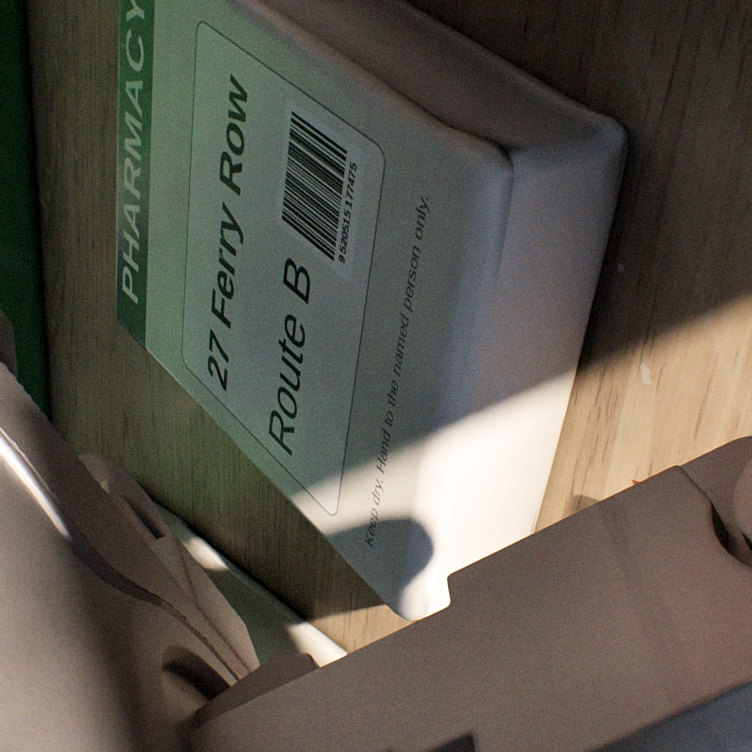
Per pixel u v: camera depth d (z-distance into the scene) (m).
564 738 0.078
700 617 0.080
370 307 0.304
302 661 0.102
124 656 0.089
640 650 0.080
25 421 0.115
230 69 0.326
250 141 0.327
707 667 0.076
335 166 0.301
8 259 0.563
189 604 0.134
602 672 0.080
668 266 0.285
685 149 0.273
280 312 0.338
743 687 0.074
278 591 0.477
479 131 0.271
